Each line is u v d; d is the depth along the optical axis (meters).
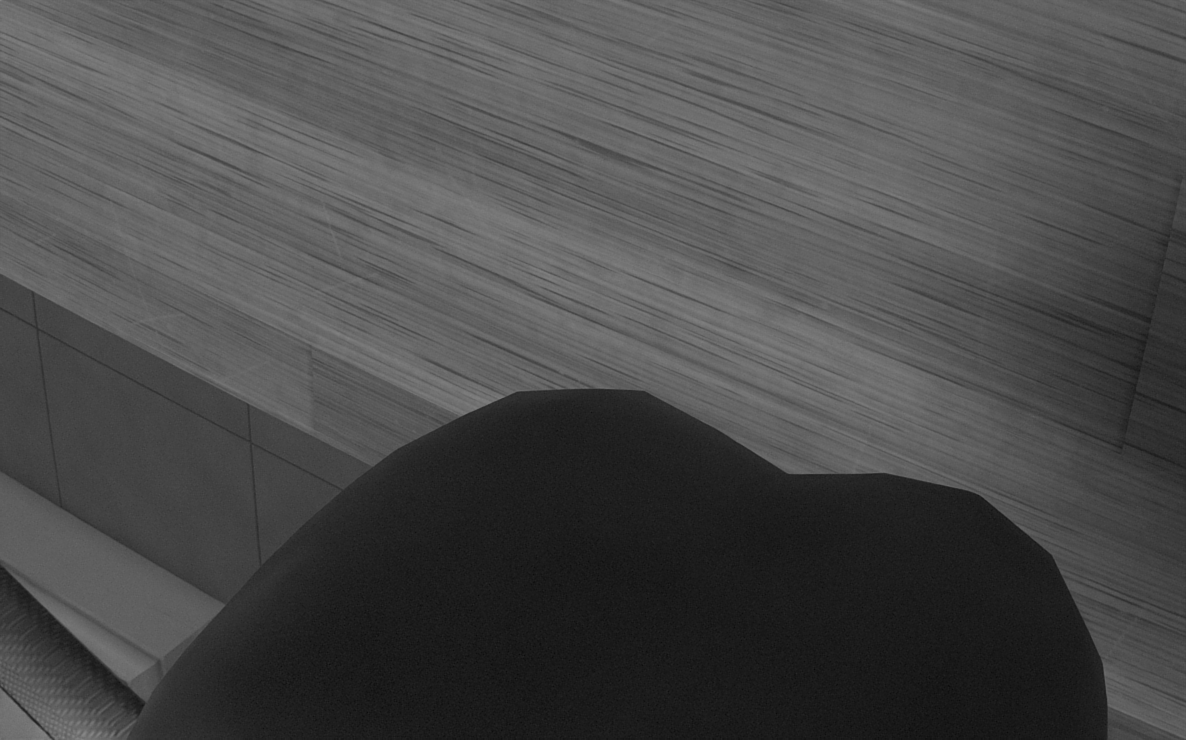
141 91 0.343
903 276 0.281
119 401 1.993
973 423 0.286
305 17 0.315
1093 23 0.250
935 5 0.260
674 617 0.142
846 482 0.164
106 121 0.351
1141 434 0.273
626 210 0.300
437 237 0.322
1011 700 0.147
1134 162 0.256
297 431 1.864
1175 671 0.288
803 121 0.278
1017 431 0.283
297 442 1.872
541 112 0.300
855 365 0.292
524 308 0.319
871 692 0.140
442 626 0.137
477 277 0.321
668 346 0.308
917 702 0.140
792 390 0.299
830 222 0.283
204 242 0.351
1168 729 0.293
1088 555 0.286
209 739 0.135
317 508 1.901
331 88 0.319
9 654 0.532
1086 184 0.261
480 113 0.306
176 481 2.002
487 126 0.306
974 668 0.146
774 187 0.285
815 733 0.135
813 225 0.285
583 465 0.156
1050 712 0.149
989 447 0.287
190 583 2.071
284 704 0.134
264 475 1.921
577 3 0.288
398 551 0.144
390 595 0.140
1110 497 0.280
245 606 0.147
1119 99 0.253
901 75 0.267
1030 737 0.146
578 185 0.302
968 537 0.158
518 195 0.309
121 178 0.356
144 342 0.373
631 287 0.306
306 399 0.356
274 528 1.950
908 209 0.276
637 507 0.152
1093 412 0.275
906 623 0.146
